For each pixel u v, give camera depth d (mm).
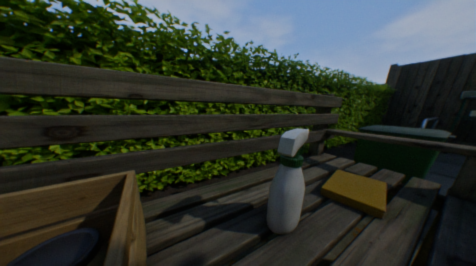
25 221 171
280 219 236
